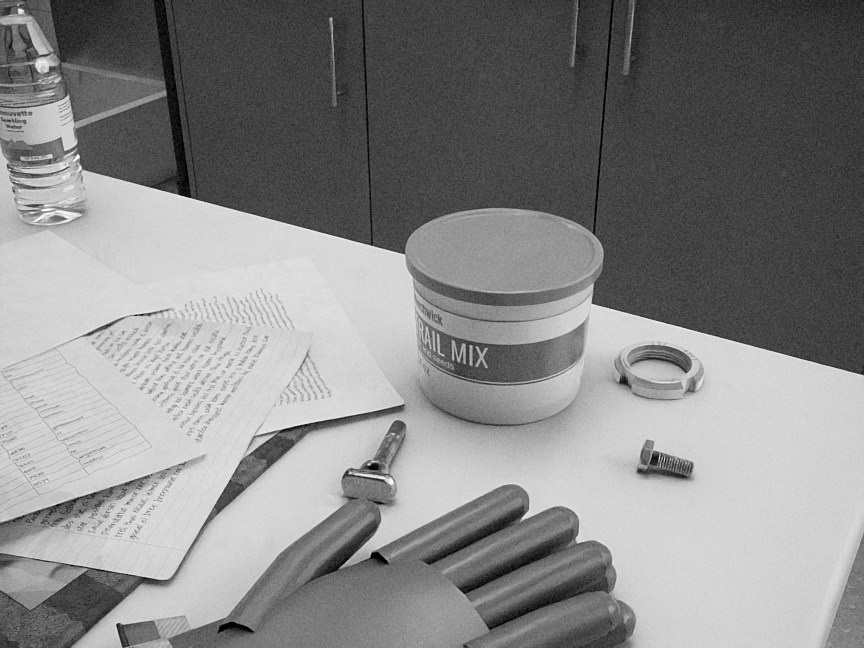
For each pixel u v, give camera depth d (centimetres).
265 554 53.4
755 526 55.0
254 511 56.4
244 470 59.0
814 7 144.2
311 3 190.4
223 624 44.6
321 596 44.6
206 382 66.9
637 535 54.4
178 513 55.5
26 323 73.7
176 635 46.4
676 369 68.9
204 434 61.5
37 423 62.5
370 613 43.6
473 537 49.7
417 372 68.9
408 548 47.9
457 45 177.6
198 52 211.1
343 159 202.7
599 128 170.1
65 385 66.5
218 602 50.4
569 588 46.9
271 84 204.2
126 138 281.6
